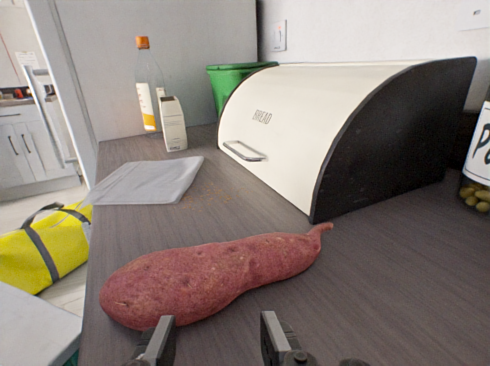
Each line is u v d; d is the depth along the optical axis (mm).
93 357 200
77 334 272
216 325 217
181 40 810
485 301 223
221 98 774
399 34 511
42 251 1414
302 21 738
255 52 926
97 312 236
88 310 239
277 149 407
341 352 191
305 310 225
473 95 430
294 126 384
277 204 391
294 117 393
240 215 370
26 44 2492
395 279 249
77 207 1669
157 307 186
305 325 212
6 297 325
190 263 205
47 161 2529
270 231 331
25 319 294
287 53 830
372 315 217
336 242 304
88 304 245
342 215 353
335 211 343
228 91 718
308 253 248
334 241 305
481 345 192
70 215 1630
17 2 2366
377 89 303
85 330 221
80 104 760
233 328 214
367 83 332
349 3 593
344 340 199
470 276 247
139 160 615
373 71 356
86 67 729
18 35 2450
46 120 759
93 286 265
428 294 232
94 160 819
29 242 1392
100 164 607
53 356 254
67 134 2732
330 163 310
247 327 214
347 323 212
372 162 339
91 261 300
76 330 277
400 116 331
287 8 782
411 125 345
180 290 190
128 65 772
